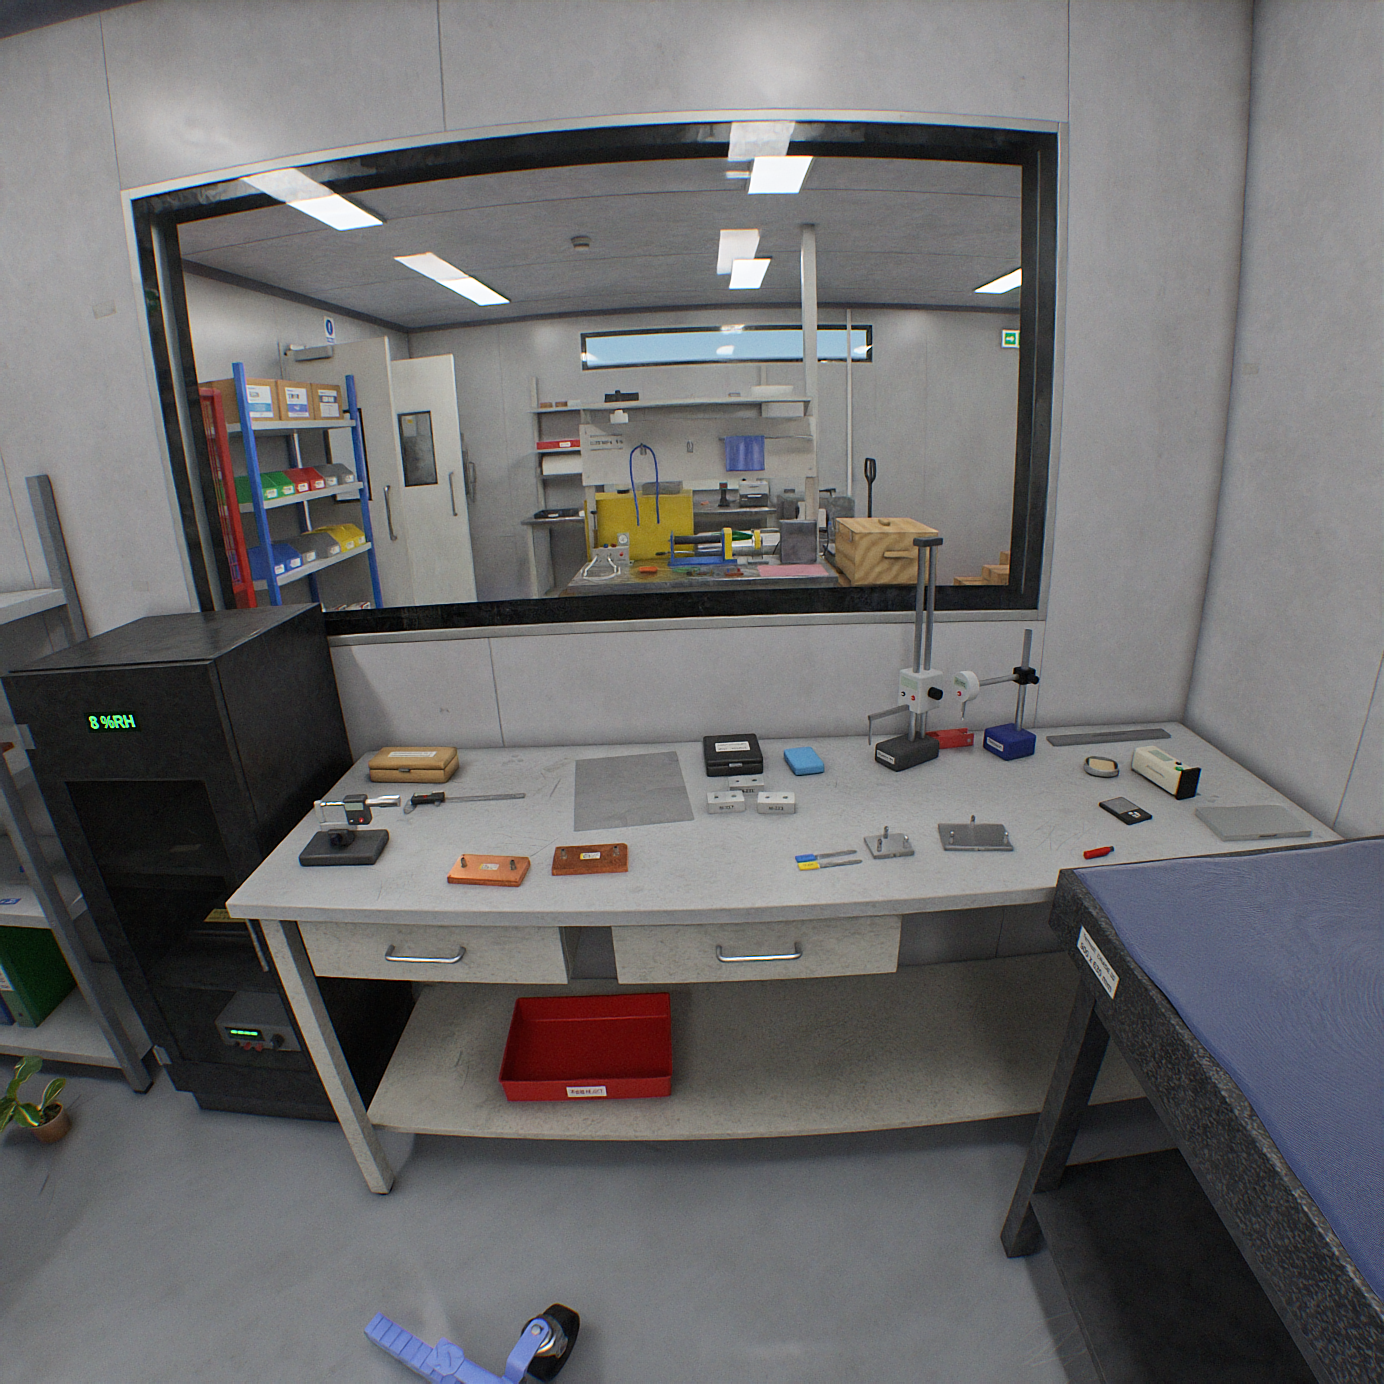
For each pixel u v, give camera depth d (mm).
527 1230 1315
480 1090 1465
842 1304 1157
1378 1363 398
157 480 1399
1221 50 1107
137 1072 1557
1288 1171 527
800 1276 1214
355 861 1166
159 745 1159
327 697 1520
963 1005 1654
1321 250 1047
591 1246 1284
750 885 1104
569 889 1107
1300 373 1144
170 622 1419
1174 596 1505
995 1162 1412
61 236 1210
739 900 1069
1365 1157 522
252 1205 1323
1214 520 1443
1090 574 1490
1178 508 1436
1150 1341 868
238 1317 1101
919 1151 1460
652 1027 1644
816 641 1542
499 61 1138
